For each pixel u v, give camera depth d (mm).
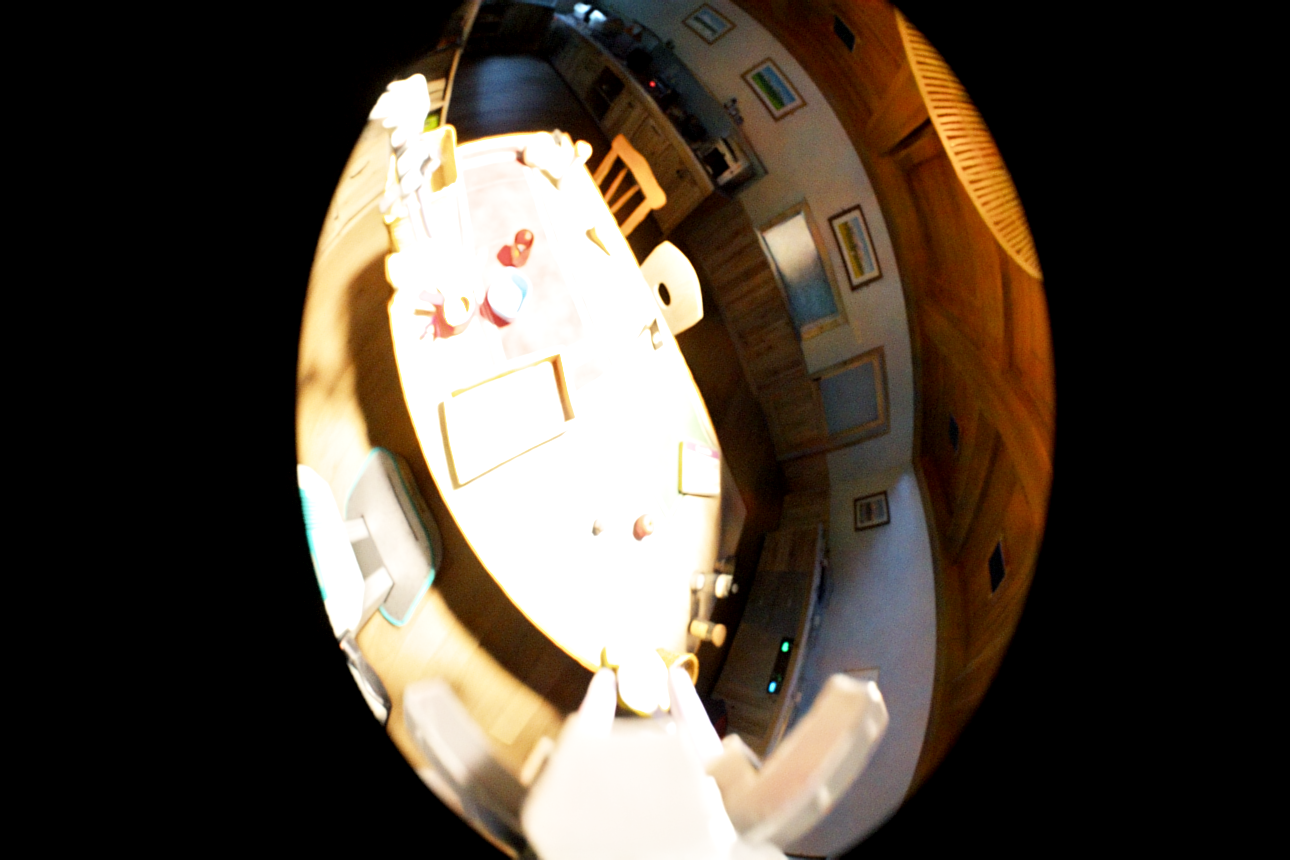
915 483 1716
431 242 211
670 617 588
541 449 435
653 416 707
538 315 470
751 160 1738
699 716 58
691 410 851
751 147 1574
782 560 2161
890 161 687
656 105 1323
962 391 686
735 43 835
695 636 589
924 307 1061
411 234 135
